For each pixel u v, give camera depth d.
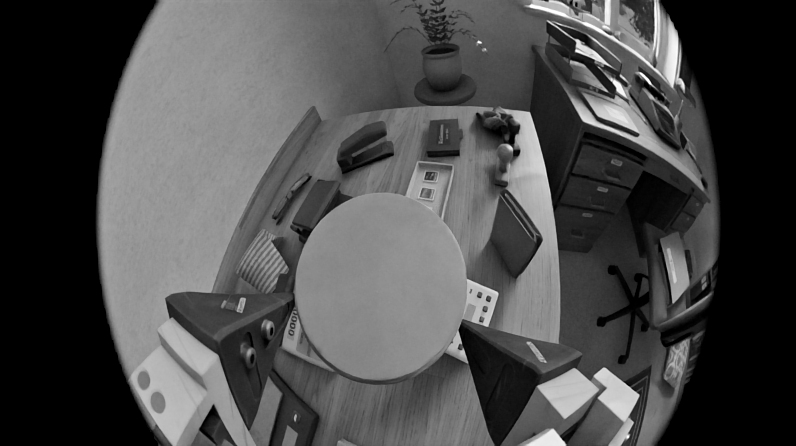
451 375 0.216
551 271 0.243
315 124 0.609
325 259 0.086
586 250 0.856
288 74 0.468
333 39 0.613
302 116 0.566
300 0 0.398
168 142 0.163
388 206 0.104
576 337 0.691
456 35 0.889
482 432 0.167
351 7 0.651
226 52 0.246
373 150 0.444
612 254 0.796
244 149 0.384
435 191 0.355
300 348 0.237
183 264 0.227
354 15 0.688
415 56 1.059
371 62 0.912
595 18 0.459
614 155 0.413
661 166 0.283
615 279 0.723
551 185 0.738
